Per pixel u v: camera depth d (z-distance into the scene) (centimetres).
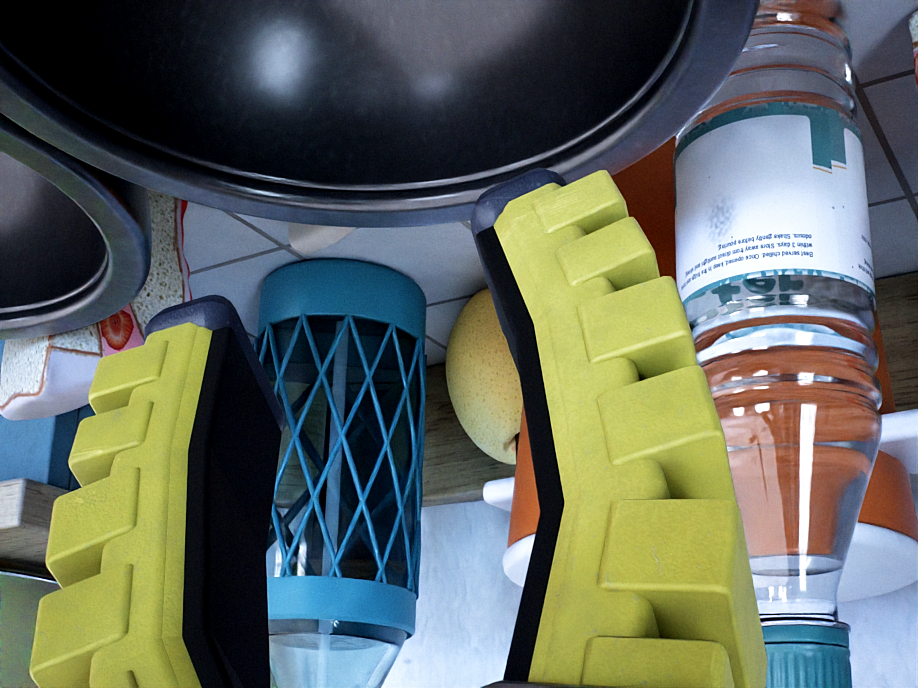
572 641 10.5
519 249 14.7
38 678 12.3
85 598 12.7
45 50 31.9
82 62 33.0
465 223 58.6
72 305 45.2
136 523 13.4
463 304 68.1
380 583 58.5
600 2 32.8
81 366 48.8
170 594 12.6
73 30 32.7
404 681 75.0
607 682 10.0
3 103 31.6
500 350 61.9
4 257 47.5
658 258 46.9
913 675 58.8
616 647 10.2
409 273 64.4
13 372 50.8
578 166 33.7
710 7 26.8
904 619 59.7
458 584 74.7
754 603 11.5
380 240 60.7
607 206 14.7
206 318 15.8
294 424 60.0
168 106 35.1
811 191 36.9
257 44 36.4
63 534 13.6
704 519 10.8
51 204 46.3
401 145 36.8
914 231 57.7
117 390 15.3
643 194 48.3
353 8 36.5
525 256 14.5
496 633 72.3
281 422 17.1
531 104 35.0
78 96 32.8
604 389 12.5
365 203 36.6
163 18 34.9
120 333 50.0
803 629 34.6
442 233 59.7
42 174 35.1
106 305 44.4
